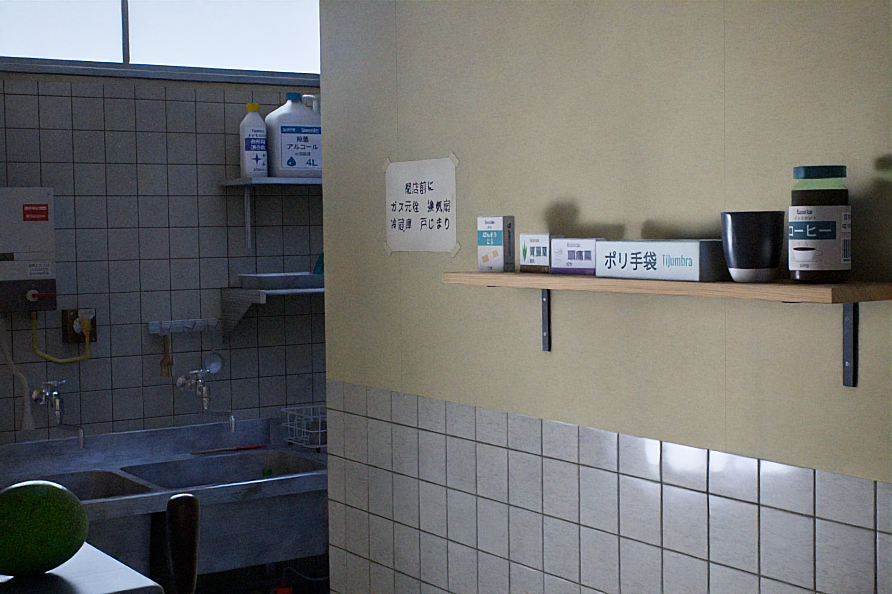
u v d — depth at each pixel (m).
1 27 4.206
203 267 4.517
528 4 2.372
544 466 2.387
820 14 1.831
